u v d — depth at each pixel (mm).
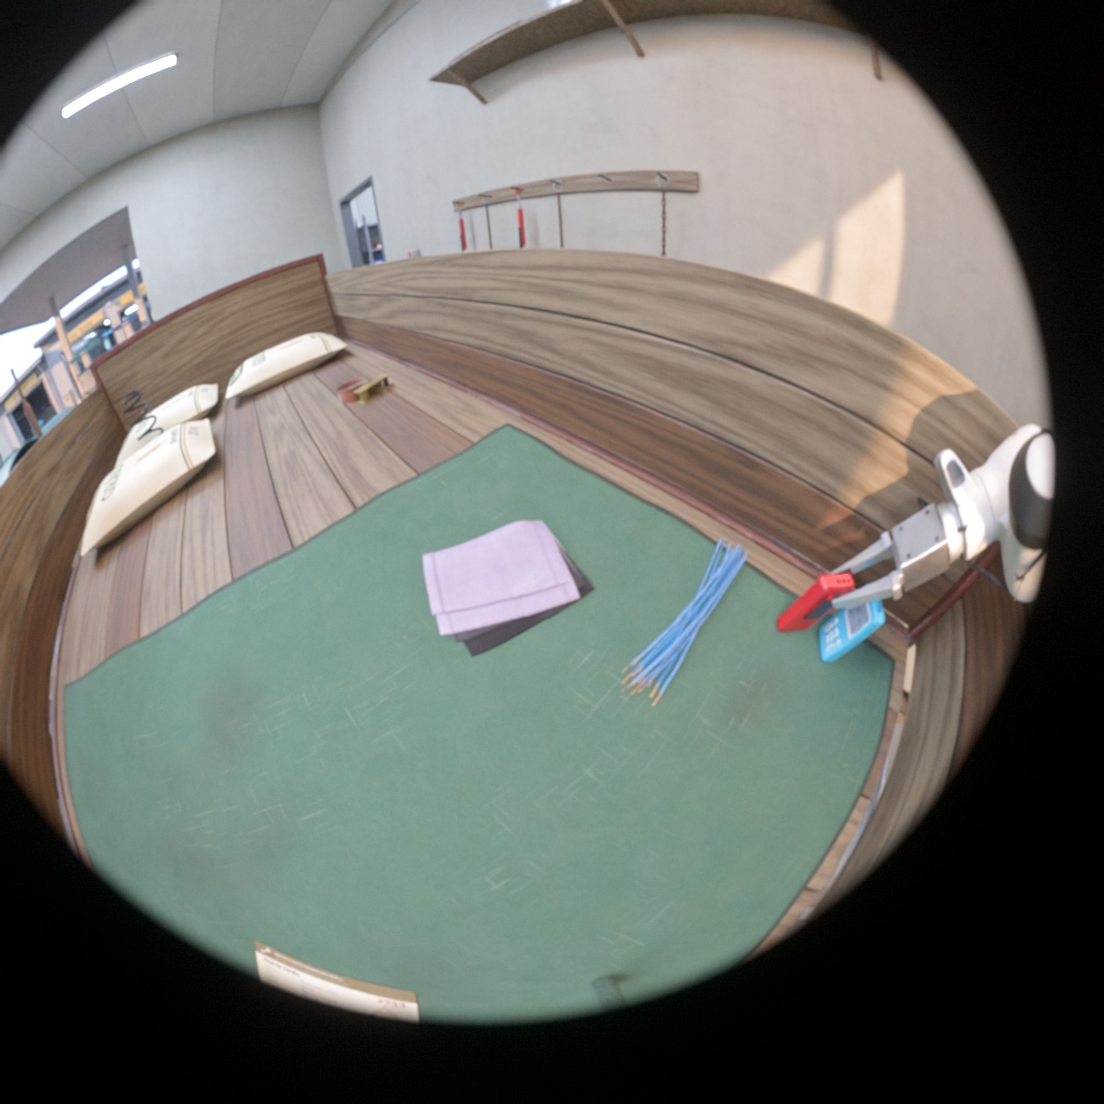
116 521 525
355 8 765
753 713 223
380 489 653
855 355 206
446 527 554
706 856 95
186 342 1238
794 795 103
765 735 192
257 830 141
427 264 812
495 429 782
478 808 210
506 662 359
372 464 725
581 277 496
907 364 141
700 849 107
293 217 3362
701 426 451
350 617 424
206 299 1216
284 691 321
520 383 765
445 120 1565
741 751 191
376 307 1210
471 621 399
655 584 413
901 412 166
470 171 1736
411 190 2277
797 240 679
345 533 560
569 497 578
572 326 567
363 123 2157
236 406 1190
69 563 414
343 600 448
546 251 519
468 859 155
